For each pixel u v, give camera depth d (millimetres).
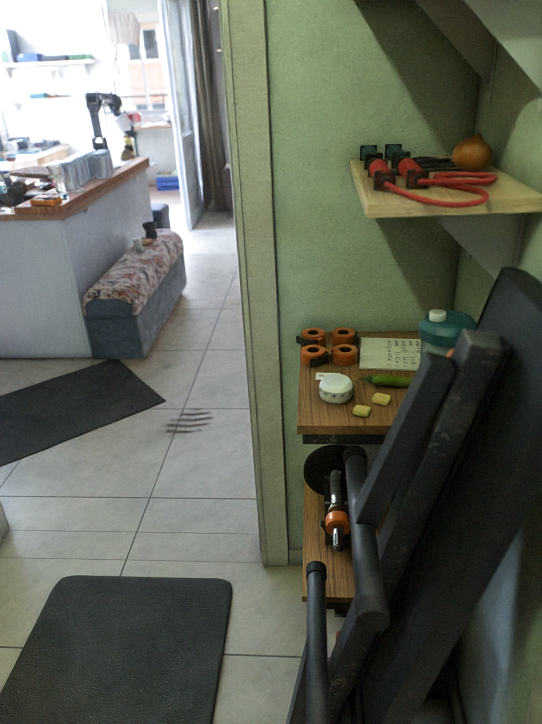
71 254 2833
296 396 1455
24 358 3120
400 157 1014
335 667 1014
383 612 715
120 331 2870
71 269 2844
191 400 2635
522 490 651
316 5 1050
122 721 1338
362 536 829
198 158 5913
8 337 3057
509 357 704
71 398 2698
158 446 2323
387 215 805
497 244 886
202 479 2121
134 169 3751
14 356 3112
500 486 673
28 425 2505
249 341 1371
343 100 1121
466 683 1234
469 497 741
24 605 1654
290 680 1413
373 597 731
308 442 1031
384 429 1002
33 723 1346
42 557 1815
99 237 3201
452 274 1273
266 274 1291
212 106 5532
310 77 1107
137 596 1654
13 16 5425
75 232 2883
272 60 1098
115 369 2942
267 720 1330
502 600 985
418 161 1047
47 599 1661
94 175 3406
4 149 5463
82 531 1911
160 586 1681
